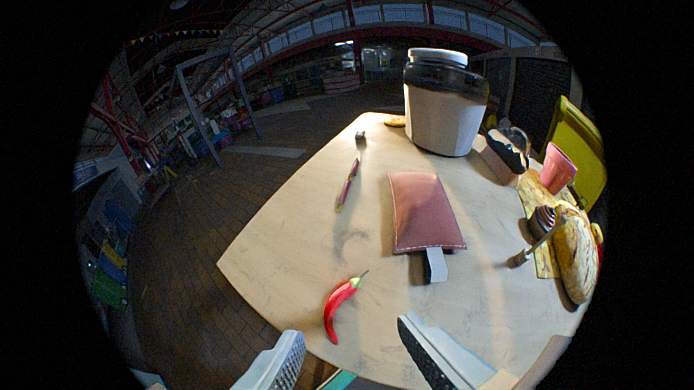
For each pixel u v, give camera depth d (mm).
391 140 373
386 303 138
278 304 149
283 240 212
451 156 300
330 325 123
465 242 164
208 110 22834
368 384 302
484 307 100
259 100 6747
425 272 153
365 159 323
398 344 104
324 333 124
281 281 170
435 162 290
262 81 11231
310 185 287
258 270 182
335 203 248
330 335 116
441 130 256
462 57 150
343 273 170
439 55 172
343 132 443
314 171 317
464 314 105
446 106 213
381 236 196
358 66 7324
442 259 140
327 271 174
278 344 55
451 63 172
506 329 64
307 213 241
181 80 965
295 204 259
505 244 140
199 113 3060
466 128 227
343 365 96
